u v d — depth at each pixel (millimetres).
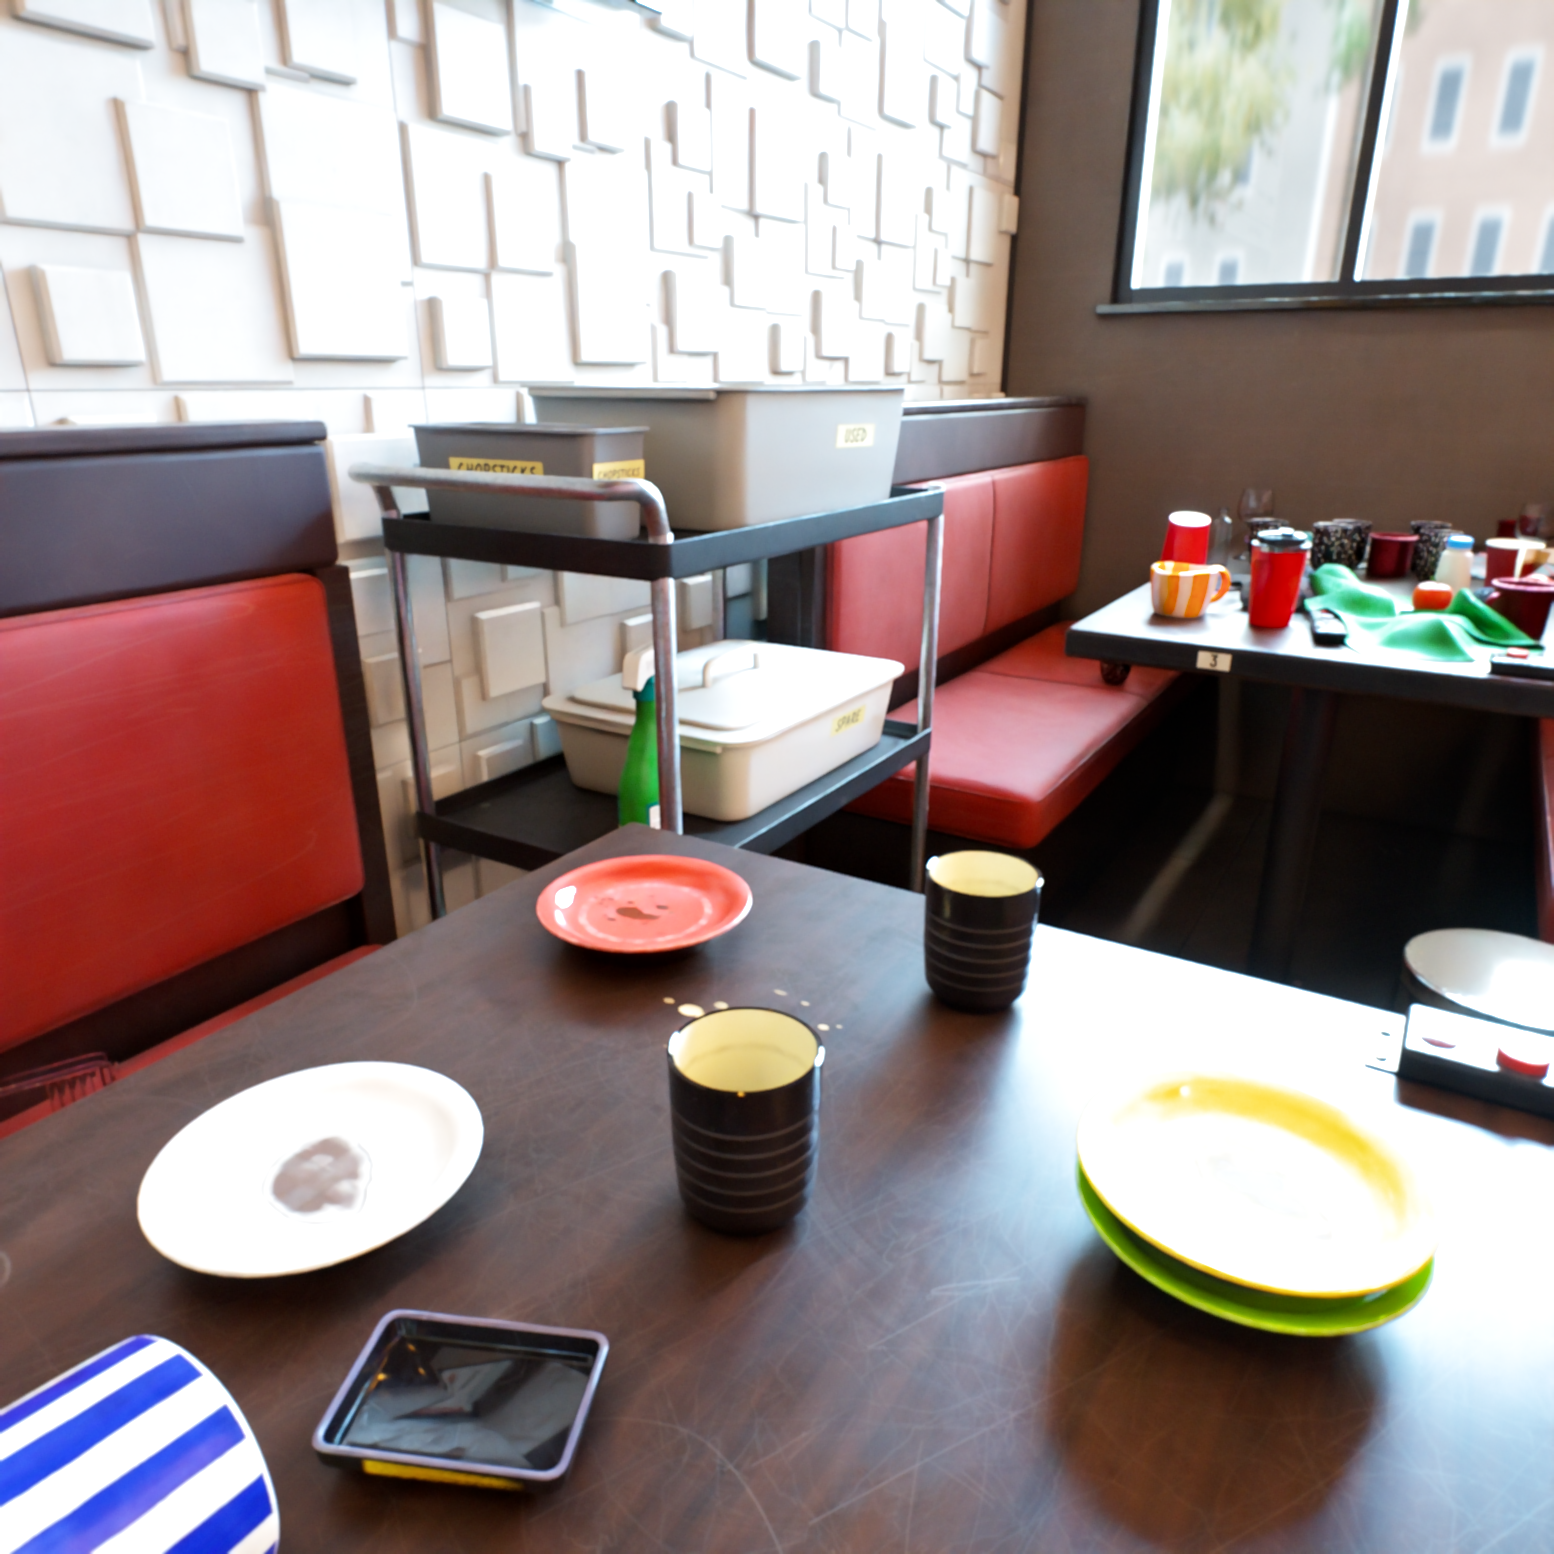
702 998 717
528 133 1557
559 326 1678
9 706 959
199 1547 320
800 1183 510
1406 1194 479
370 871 1363
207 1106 609
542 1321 472
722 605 2017
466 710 1663
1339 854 2789
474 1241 515
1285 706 3047
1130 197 2918
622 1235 519
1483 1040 639
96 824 1041
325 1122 566
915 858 1951
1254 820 3004
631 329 1795
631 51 1710
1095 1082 633
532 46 1537
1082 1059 654
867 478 1643
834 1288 489
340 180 1330
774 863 917
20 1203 537
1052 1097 620
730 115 1927
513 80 1527
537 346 1648
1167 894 2569
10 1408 332
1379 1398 437
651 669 1337
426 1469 388
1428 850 2815
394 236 1393
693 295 1914
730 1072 553
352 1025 686
